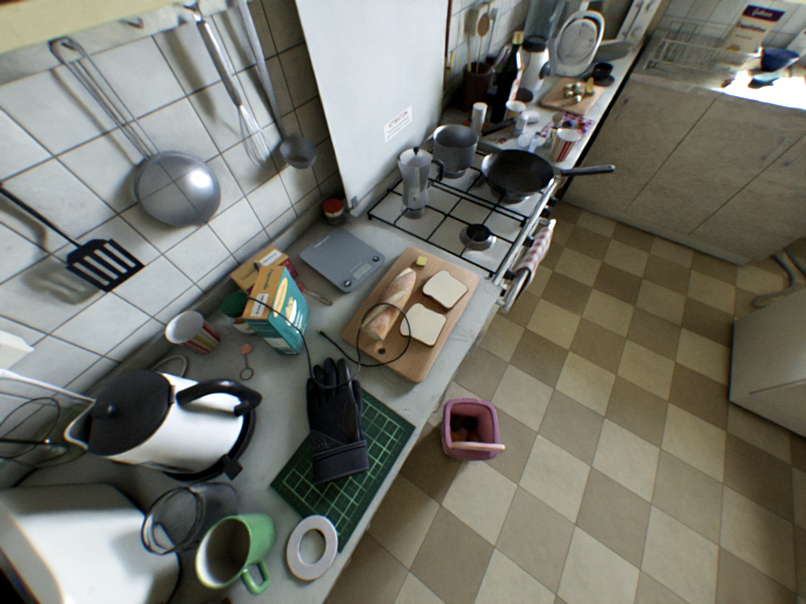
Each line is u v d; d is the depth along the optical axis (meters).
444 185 1.046
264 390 0.645
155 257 0.591
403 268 0.804
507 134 1.188
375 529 1.201
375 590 1.104
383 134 0.914
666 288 1.821
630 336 1.650
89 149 0.442
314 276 0.812
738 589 1.095
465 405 1.258
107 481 0.556
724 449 1.343
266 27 0.567
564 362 1.573
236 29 0.528
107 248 0.491
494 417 1.146
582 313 1.732
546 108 1.297
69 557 0.368
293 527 0.516
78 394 0.589
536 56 1.260
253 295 0.560
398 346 0.681
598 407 1.447
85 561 0.375
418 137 1.093
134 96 0.457
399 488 1.276
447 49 1.067
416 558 1.151
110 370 0.620
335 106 0.715
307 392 0.629
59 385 0.553
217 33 0.507
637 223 2.079
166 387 0.435
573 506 1.235
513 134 1.176
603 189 1.978
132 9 0.206
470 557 1.151
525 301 1.781
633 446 1.354
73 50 0.369
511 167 1.058
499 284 0.891
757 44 1.400
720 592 1.091
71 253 0.454
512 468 1.312
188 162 0.562
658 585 1.103
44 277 0.466
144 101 0.469
